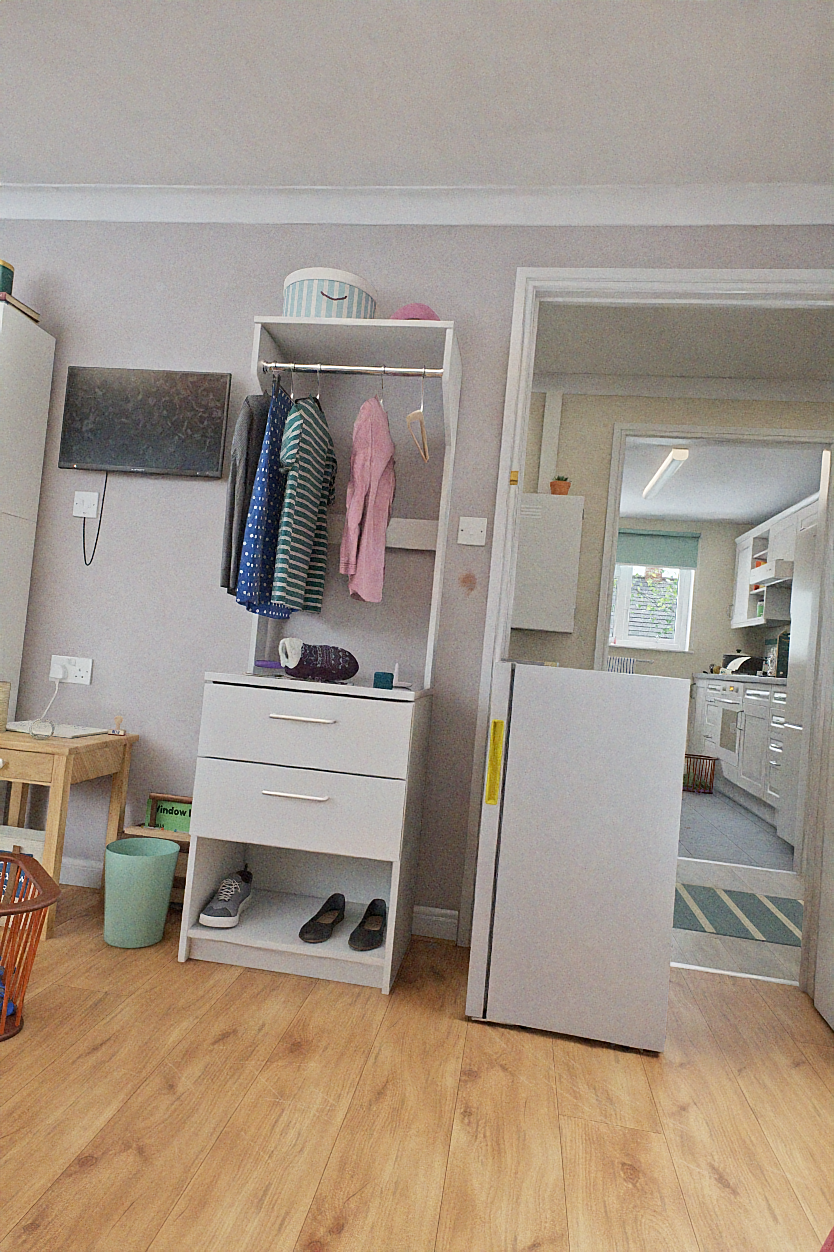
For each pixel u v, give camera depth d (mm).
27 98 2190
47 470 2634
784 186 2250
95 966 1977
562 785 1839
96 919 2288
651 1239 1212
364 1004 1897
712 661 7049
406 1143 1383
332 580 2467
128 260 2628
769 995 2193
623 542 7200
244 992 1904
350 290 2215
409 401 2459
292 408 2020
